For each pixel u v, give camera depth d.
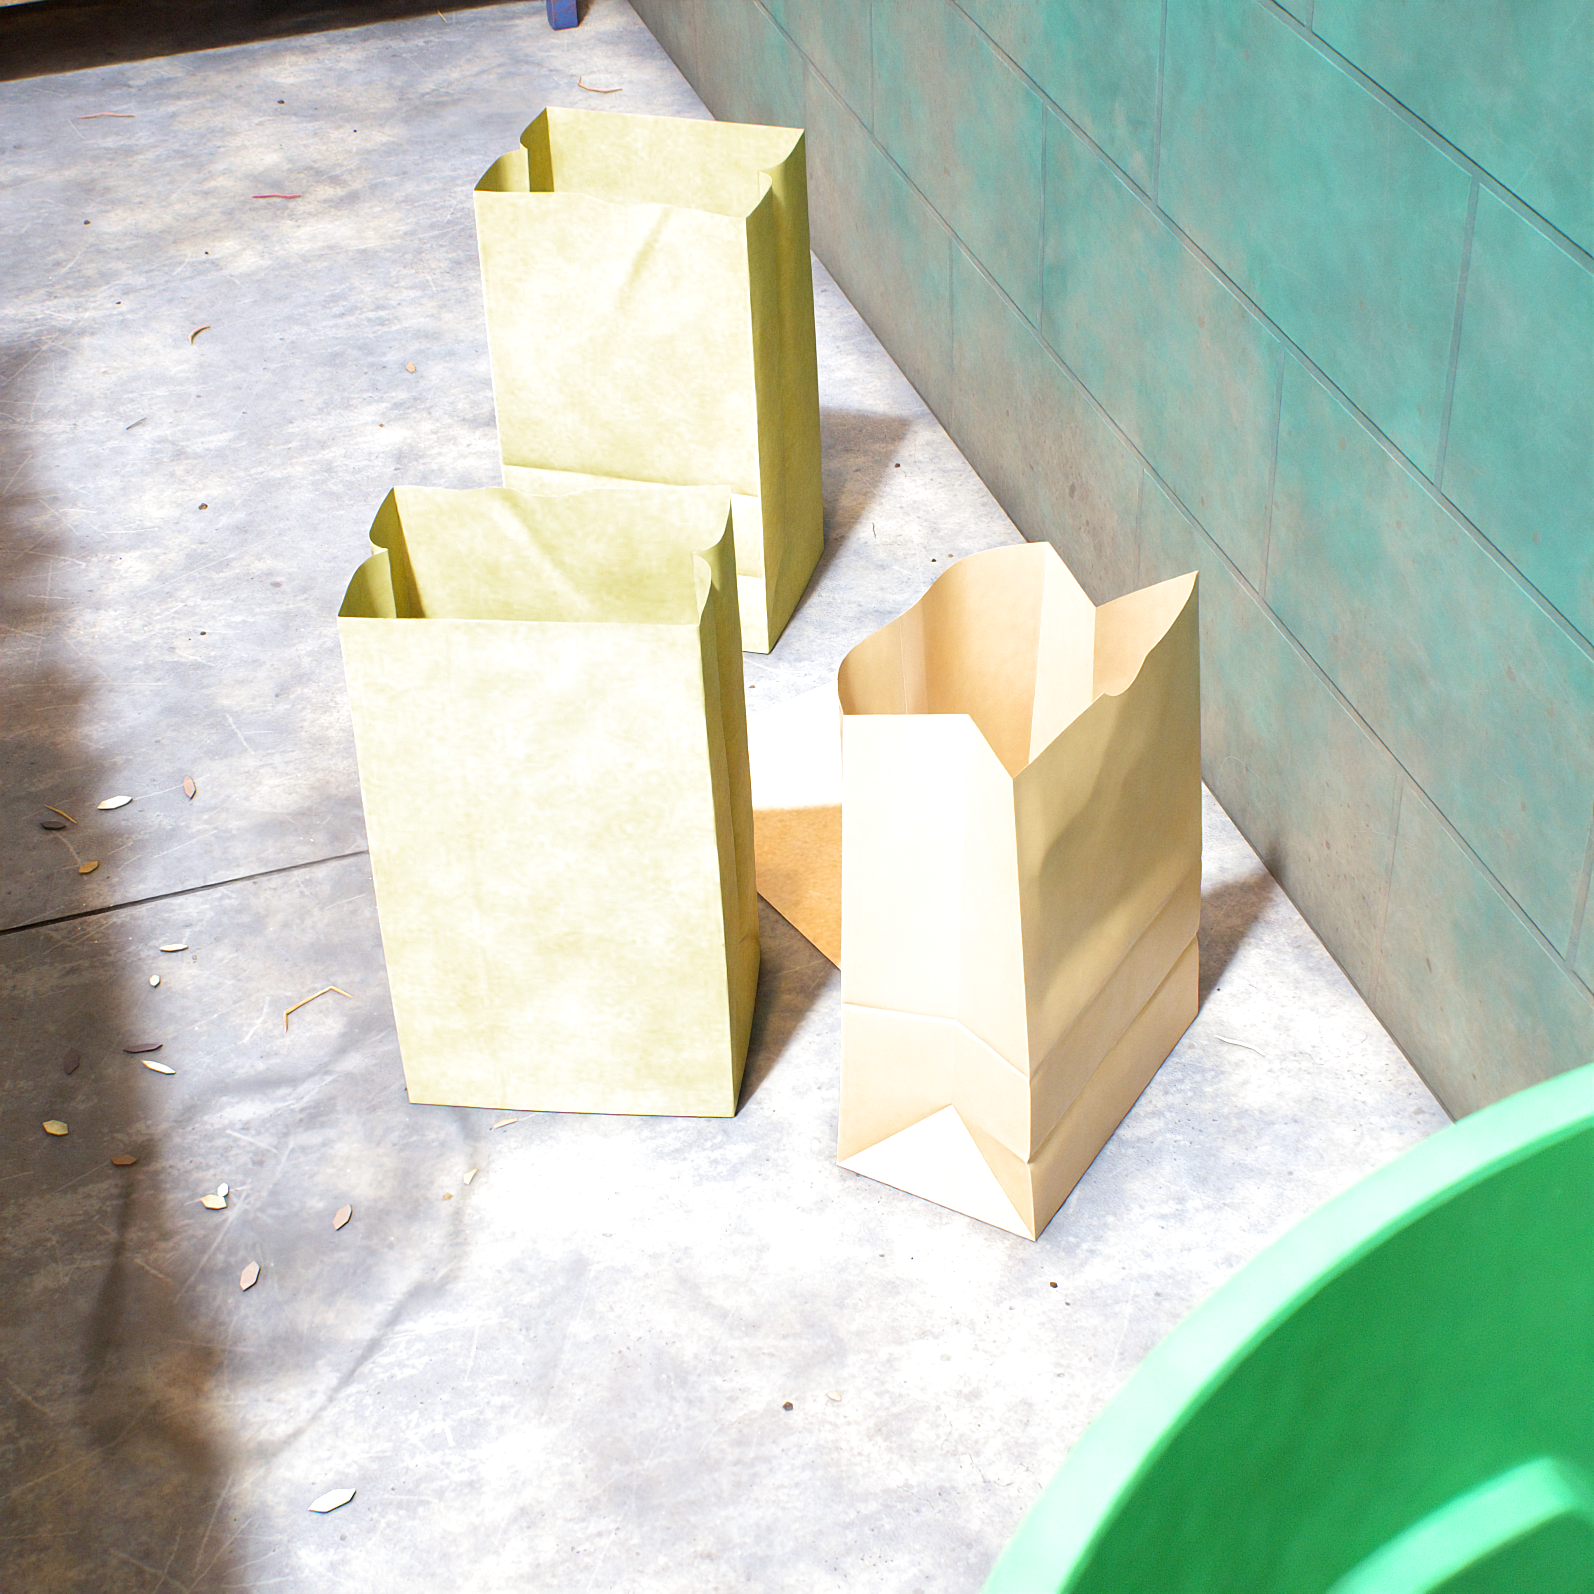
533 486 2.133
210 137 2.988
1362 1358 0.633
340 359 2.577
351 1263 1.669
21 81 3.131
